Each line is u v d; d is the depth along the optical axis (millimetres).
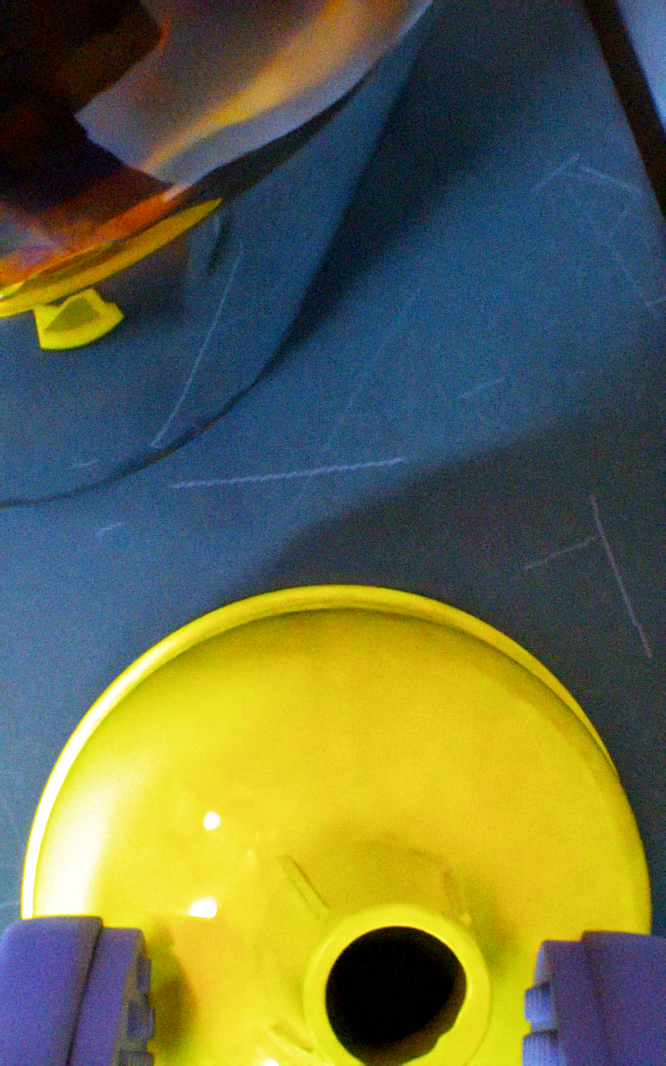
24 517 245
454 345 248
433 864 204
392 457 247
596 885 218
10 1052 178
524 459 248
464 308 248
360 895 184
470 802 213
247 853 210
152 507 246
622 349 249
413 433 248
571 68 250
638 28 252
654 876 247
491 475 248
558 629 248
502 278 249
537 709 224
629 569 248
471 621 246
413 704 217
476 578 248
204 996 210
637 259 250
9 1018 185
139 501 246
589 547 248
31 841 242
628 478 249
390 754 213
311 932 184
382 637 224
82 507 245
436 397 248
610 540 248
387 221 248
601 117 250
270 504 247
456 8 250
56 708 244
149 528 246
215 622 244
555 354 249
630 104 266
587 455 249
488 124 249
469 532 248
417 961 246
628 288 250
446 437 248
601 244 250
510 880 212
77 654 245
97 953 196
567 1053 182
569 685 248
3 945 199
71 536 245
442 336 248
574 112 250
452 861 208
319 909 185
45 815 242
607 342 249
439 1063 178
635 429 249
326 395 247
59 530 245
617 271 250
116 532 246
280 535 246
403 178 249
